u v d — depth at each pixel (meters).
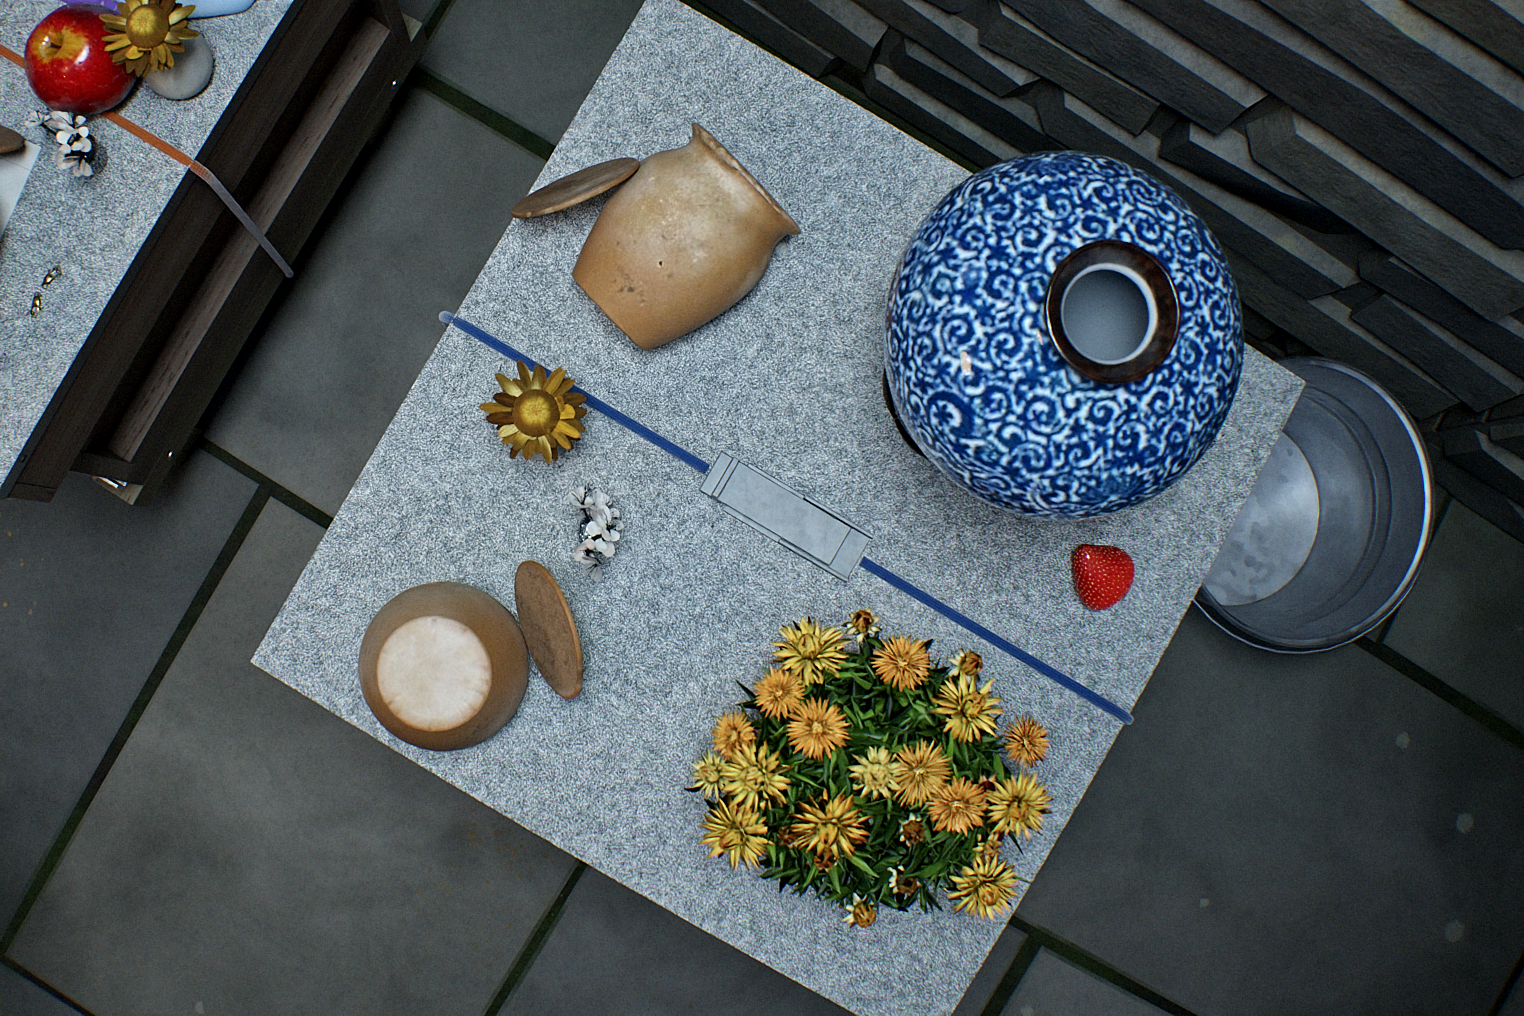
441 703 1.195
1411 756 2.162
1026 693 1.315
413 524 1.325
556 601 1.209
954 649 1.318
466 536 1.325
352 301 2.208
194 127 1.349
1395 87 1.379
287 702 2.170
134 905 2.150
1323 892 2.149
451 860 2.155
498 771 1.311
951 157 2.227
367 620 1.320
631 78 1.351
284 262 1.827
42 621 2.178
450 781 1.310
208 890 2.151
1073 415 0.977
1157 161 1.852
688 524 1.325
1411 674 2.175
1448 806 2.157
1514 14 1.182
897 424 1.310
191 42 1.307
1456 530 2.185
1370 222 1.640
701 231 1.238
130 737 2.169
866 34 1.994
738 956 2.145
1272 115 1.621
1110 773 2.162
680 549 1.324
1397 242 1.642
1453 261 1.611
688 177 1.247
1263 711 2.168
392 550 1.324
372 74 1.803
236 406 2.198
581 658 1.204
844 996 1.297
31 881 2.155
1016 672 1.316
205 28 1.355
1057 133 1.919
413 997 2.141
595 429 1.331
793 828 1.115
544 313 1.337
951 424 1.005
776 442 1.330
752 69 1.352
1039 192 0.998
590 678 1.316
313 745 2.166
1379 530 2.026
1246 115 1.662
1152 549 1.323
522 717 1.314
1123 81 1.718
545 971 2.144
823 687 1.145
